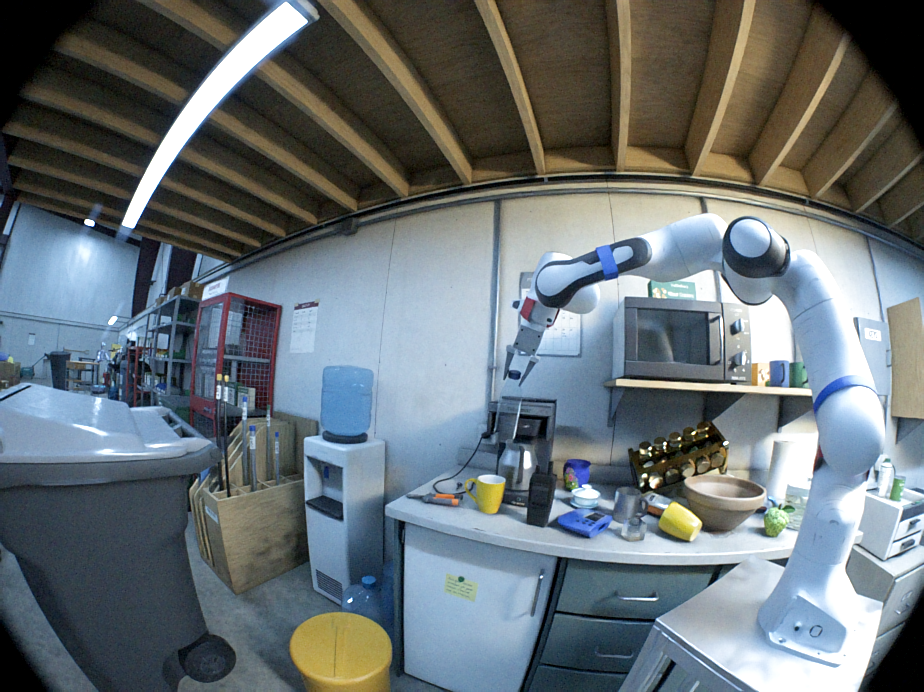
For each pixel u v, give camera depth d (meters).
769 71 0.330
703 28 0.339
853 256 0.586
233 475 1.407
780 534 0.457
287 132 1.148
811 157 0.555
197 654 0.512
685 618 0.295
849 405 0.155
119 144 0.692
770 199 0.837
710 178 0.984
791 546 0.383
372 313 1.695
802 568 0.181
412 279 1.603
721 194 0.966
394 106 1.063
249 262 2.324
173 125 0.655
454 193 1.481
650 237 0.456
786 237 0.813
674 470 0.789
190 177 1.235
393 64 0.713
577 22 0.530
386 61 0.677
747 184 0.892
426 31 0.649
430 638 0.827
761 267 0.278
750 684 0.112
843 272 0.639
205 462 0.660
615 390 1.081
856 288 0.595
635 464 0.877
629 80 0.619
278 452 1.575
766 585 0.284
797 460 0.767
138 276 6.662
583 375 1.235
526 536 0.711
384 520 1.584
